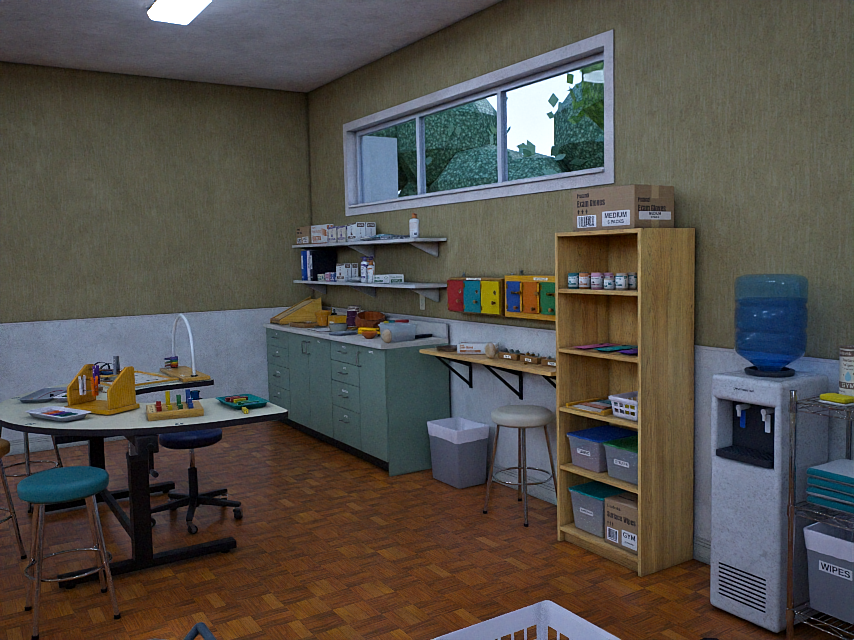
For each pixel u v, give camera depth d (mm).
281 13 4804
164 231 6502
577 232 3680
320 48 5627
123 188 6307
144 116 6365
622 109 3897
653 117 3733
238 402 3839
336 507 4533
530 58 4456
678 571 3524
